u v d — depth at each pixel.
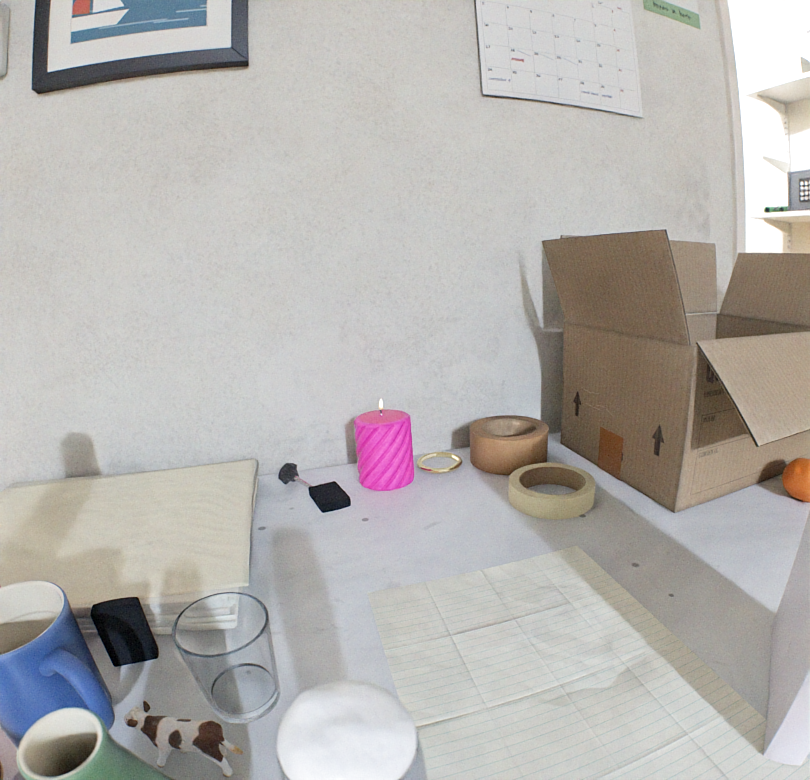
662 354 0.475
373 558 0.446
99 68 0.464
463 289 0.684
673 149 0.717
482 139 0.636
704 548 0.407
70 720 0.117
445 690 0.283
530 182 0.669
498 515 0.514
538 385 0.753
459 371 0.713
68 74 0.454
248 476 0.561
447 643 0.328
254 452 0.662
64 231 0.522
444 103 0.609
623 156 0.697
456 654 0.316
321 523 0.516
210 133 0.543
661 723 0.233
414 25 0.569
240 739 0.242
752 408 0.389
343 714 0.113
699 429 0.456
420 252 0.655
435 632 0.340
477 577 0.407
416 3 0.560
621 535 0.450
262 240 0.597
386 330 0.670
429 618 0.357
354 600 0.383
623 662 0.288
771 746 0.188
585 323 0.606
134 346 0.584
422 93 0.598
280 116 0.561
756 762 0.189
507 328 0.716
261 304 0.617
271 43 0.530
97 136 0.503
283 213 0.595
